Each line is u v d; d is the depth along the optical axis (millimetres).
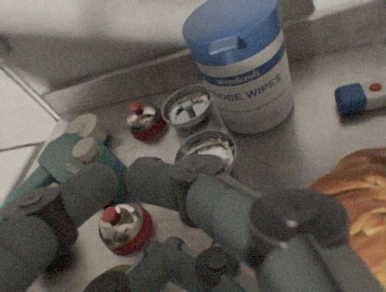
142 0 404
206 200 66
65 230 81
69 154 422
